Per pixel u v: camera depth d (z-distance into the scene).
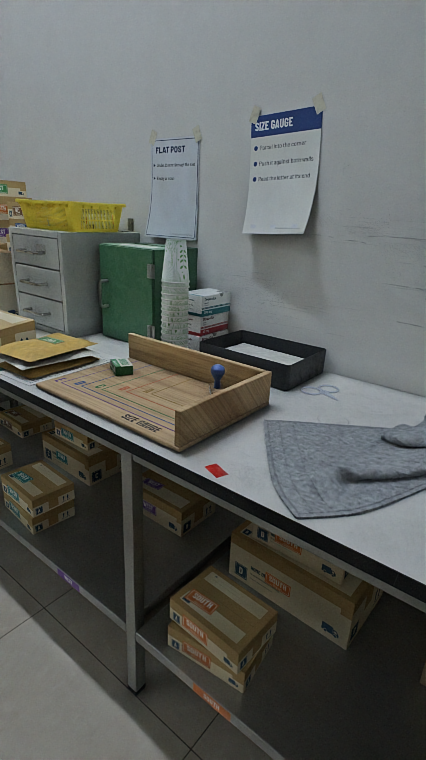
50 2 1.584
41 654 1.238
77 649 1.256
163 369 1.181
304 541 0.635
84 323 1.492
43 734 1.054
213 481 0.724
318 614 1.071
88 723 1.080
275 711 0.909
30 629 1.309
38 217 1.474
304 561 1.093
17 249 1.447
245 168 1.274
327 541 0.610
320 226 1.180
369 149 1.060
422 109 0.975
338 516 0.650
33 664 1.211
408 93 0.984
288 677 0.977
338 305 1.204
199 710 1.118
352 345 1.208
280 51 1.132
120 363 1.133
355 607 1.001
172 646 1.027
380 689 0.962
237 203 1.318
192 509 1.387
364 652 1.041
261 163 1.237
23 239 1.474
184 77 1.323
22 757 1.009
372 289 1.137
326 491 0.690
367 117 1.046
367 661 1.021
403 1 0.950
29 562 1.552
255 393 0.953
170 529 1.401
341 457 0.805
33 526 1.351
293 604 1.117
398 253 1.078
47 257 1.416
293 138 1.164
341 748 0.853
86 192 1.719
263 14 1.136
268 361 1.114
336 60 1.057
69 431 1.663
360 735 0.875
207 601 1.006
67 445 1.656
